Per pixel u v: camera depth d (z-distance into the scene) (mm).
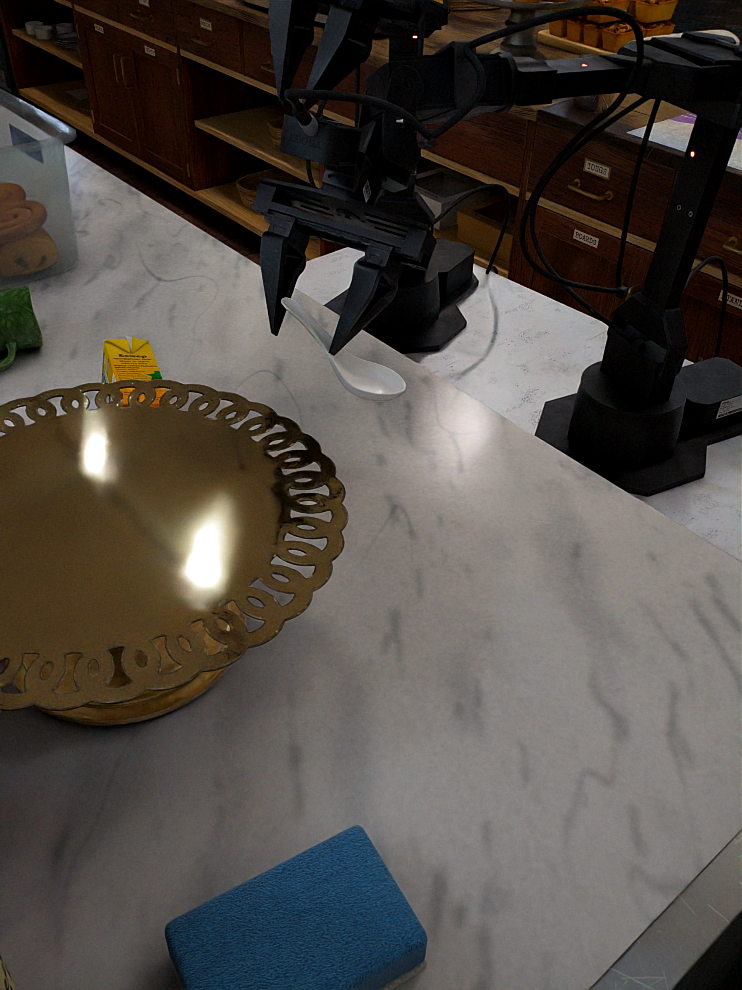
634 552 690
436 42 2421
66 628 470
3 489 557
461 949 456
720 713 574
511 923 467
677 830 510
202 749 543
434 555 681
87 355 895
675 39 843
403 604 641
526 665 600
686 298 1902
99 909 467
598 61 789
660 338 980
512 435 807
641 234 1918
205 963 414
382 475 756
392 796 521
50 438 600
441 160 2292
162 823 505
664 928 465
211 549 519
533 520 716
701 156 891
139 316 960
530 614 636
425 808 516
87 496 554
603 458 1061
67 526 532
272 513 545
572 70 760
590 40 2330
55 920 463
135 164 3765
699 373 1138
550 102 761
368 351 916
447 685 585
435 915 469
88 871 483
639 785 532
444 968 449
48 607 481
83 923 462
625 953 455
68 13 4240
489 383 1209
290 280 743
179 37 3012
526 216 872
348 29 695
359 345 925
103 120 3716
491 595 650
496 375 1225
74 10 3517
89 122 3926
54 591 490
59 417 619
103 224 1143
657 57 786
